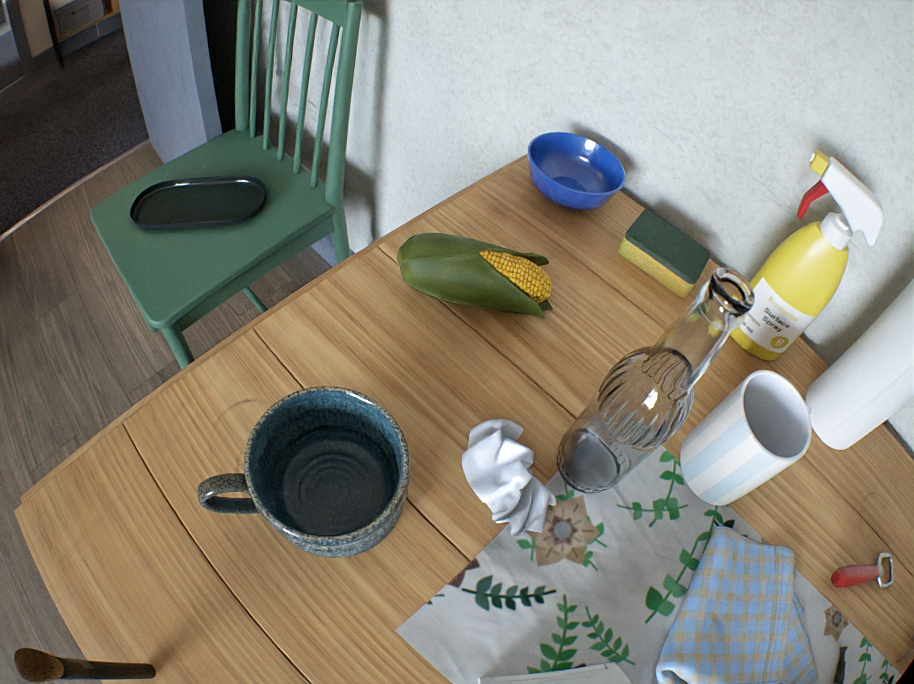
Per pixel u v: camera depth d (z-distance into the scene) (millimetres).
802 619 322
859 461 422
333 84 977
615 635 323
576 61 573
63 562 298
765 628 313
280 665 291
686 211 585
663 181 586
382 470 377
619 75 542
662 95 516
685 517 383
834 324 487
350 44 716
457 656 310
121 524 330
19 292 1287
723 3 387
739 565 352
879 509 387
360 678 294
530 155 555
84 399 1127
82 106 1944
